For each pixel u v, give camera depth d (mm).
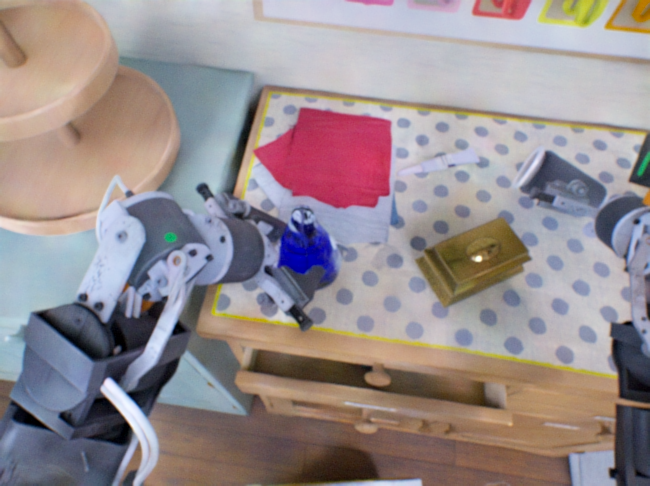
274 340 508
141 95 604
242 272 357
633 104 649
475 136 661
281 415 1274
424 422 964
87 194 526
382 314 525
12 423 259
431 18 552
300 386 599
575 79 625
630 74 606
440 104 698
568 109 672
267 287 377
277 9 570
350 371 671
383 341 510
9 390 1288
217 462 1213
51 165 544
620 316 532
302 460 1221
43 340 264
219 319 518
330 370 671
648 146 381
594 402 617
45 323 265
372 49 627
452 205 601
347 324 518
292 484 1075
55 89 438
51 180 534
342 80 683
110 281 269
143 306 327
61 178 536
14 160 546
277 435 1249
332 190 579
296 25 610
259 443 1238
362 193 581
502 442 1151
